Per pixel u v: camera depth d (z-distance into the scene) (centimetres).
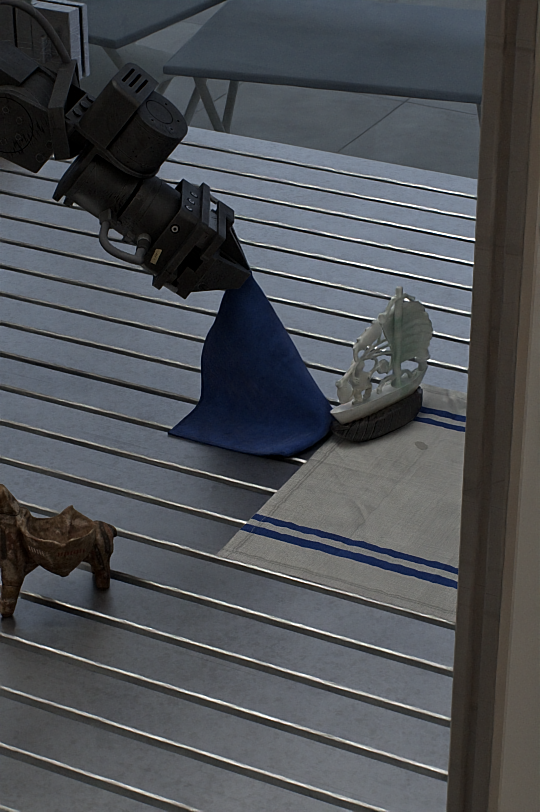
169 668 146.5
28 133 163.9
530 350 79.3
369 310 198.1
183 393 183.2
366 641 149.3
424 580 156.2
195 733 139.8
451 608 152.9
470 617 86.4
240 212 219.4
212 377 179.2
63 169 230.4
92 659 147.5
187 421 178.2
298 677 146.0
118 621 151.9
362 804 133.3
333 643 149.1
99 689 144.3
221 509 165.7
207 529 163.0
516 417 80.9
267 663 147.0
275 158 233.2
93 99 166.9
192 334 193.6
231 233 170.2
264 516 164.5
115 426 177.9
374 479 169.5
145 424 179.0
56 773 137.5
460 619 86.7
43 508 166.0
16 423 178.6
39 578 156.8
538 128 74.9
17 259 208.9
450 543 160.9
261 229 215.4
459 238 213.7
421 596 154.3
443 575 156.8
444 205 220.9
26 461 172.6
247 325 172.6
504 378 80.3
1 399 182.3
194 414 179.3
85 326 195.2
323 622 151.5
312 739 140.4
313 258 209.9
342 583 155.9
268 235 214.0
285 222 217.0
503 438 81.6
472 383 81.1
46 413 180.0
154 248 166.0
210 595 154.7
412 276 205.3
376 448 174.2
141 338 192.9
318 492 167.8
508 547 83.9
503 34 73.9
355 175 229.2
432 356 189.5
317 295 201.1
